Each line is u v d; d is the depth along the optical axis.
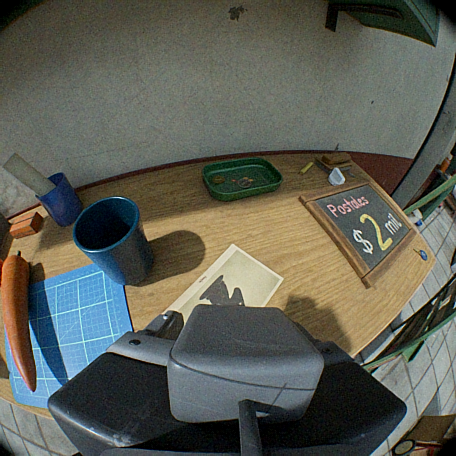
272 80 0.292
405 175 1.380
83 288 0.211
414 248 0.279
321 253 0.272
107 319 0.190
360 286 0.234
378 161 0.620
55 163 0.271
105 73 0.190
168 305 0.215
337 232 0.282
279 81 0.296
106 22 0.111
